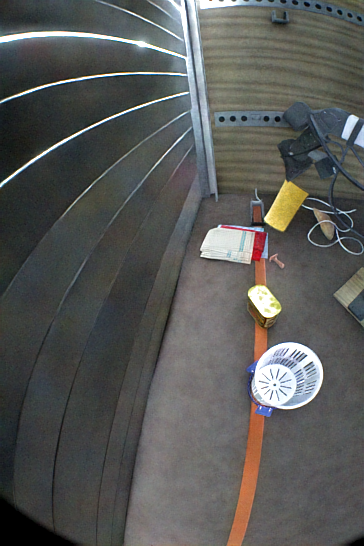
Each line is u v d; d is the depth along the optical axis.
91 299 0.258
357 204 0.916
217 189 1.063
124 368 0.335
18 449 0.056
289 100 0.680
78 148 0.207
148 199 0.443
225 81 0.664
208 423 0.362
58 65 0.128
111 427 0.247
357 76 0.512
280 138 0.812
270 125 0.772
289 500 0.164
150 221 0.458
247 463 0.272
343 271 0.636
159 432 0.345
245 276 0.677
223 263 0.728
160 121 0.448
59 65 0.129
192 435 0.340
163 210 0.533
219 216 0.930
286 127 0.770
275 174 0.945
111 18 0.158
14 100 0.095
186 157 0.721
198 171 0.958
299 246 0.748
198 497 0.202
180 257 0.718
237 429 0.345
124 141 0.311
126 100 0.291
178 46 0.463
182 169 0.681
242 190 1.039
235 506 0.174
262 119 0.759
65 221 0.210
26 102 0.110
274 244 0.770
